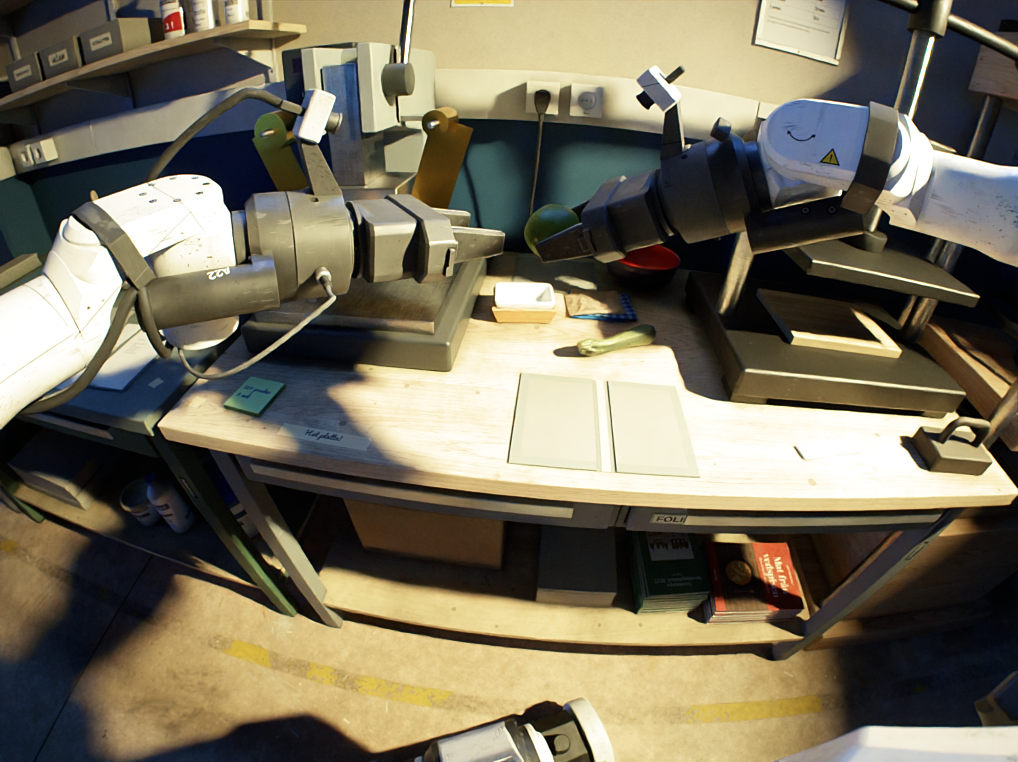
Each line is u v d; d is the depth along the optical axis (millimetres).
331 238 296
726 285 745
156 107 953
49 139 982
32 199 1171
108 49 709
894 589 936
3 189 1036
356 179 672
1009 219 195
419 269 344
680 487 548
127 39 712
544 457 581
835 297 891
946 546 801
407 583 1107
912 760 53
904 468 566
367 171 675
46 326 173
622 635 1009
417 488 603
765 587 1017
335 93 587
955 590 959
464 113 963
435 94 879
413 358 709
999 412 613
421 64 756
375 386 687
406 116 697
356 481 605
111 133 994
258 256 268
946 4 385
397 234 321
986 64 560
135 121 976
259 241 267
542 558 1089
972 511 782
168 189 235
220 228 255
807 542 1300
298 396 658
